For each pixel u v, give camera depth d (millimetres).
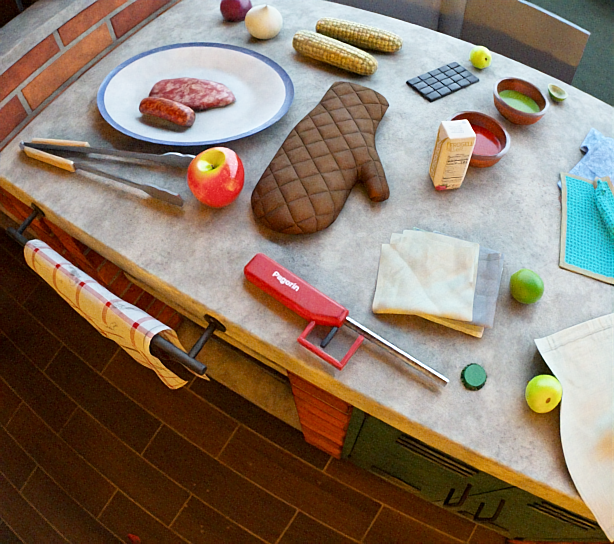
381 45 772
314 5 902
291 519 1202
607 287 528
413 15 1245
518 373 485
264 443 1323
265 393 1342
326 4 903
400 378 496
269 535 1180
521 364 490
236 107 730
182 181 660
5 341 1537
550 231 578
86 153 712
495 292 514
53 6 726
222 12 862
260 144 686
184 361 548
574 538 698
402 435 665
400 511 1189
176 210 633
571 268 544
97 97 746
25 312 1596
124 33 886
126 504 1236
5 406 1405
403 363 504
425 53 790
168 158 661
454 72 748
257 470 1282
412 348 512
